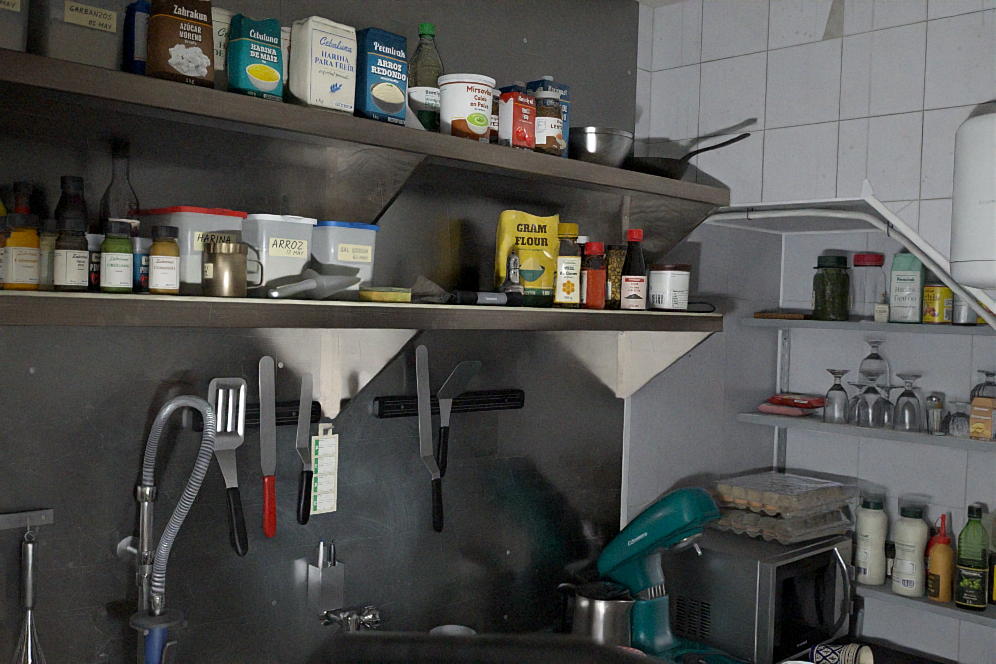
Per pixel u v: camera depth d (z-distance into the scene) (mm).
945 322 2667
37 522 1586
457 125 1907
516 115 1972
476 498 2313
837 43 2332
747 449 3161
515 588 2419
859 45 2293
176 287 1481
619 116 2632
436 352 2207
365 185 1927
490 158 1888
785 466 3251
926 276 2925
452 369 2243
